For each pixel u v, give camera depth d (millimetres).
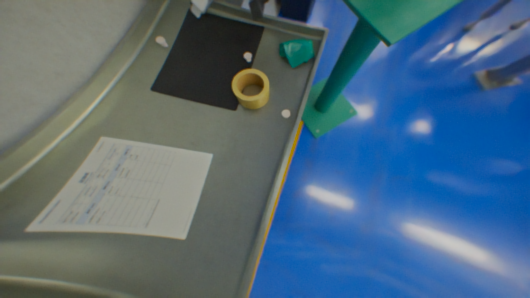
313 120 1155
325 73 1286
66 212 354
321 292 883
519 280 917
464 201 1002
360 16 459
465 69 1247
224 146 386
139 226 340
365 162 1071
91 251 334
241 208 344
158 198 354
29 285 324
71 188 367
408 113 1167
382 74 1266
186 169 371
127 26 472
